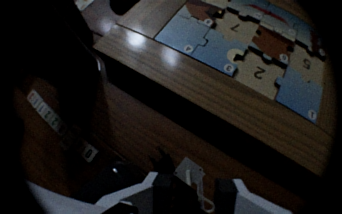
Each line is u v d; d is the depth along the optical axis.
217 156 0.226
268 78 0.219
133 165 0.210
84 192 0.164
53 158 0.236
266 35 0.237
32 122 0.260
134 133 0.244
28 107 0.271
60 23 0.175
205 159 0.226
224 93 0.207
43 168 0.231
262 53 0.229
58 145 0.243
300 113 0.192
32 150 0.242
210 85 0.212
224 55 0.227
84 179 0.224
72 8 0.237
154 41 0.242
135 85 0.272
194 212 0.056
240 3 0.264
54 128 0.245
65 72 0.214
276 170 0.214
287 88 0.205
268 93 0.212
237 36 0.247
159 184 0.072
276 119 0.191
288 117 0.191
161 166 0.215
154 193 0.071
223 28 0.254
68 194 0.216
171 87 0.214
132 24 0.257
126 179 0.169
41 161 0.235
